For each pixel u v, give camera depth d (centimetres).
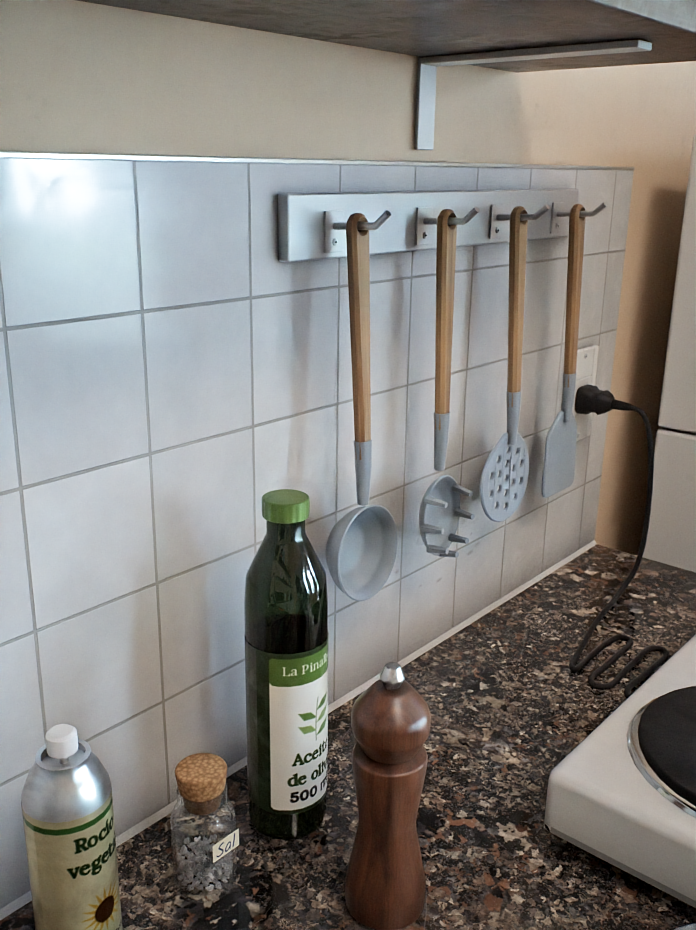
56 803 52.6
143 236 59.8
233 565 73.0
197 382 66.0
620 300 119.0
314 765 68.7
